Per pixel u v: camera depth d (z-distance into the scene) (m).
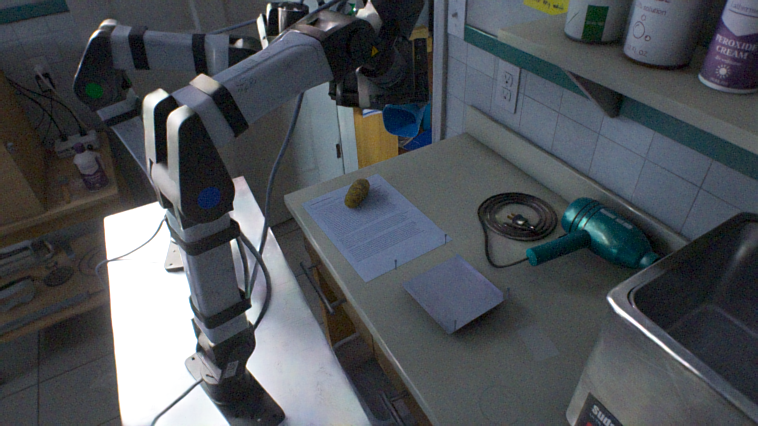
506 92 1.124
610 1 0.674
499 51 1.090
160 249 1.005
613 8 0.680
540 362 0.747
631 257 0.841
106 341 1.918
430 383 0.729
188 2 1.686
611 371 0.536
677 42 0.611
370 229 1.016
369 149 2.648
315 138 2.291
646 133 0.840
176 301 0.889
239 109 0.500
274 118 2.115
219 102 0.480
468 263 0.877
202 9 1.717
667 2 0.588
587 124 0.951
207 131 0.470
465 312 0.806
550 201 1.061
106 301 1.807
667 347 0.449
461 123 1.347
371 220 1.039
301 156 2.303
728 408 0.408
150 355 0.797
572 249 0.878
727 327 0.640
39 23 1.637
